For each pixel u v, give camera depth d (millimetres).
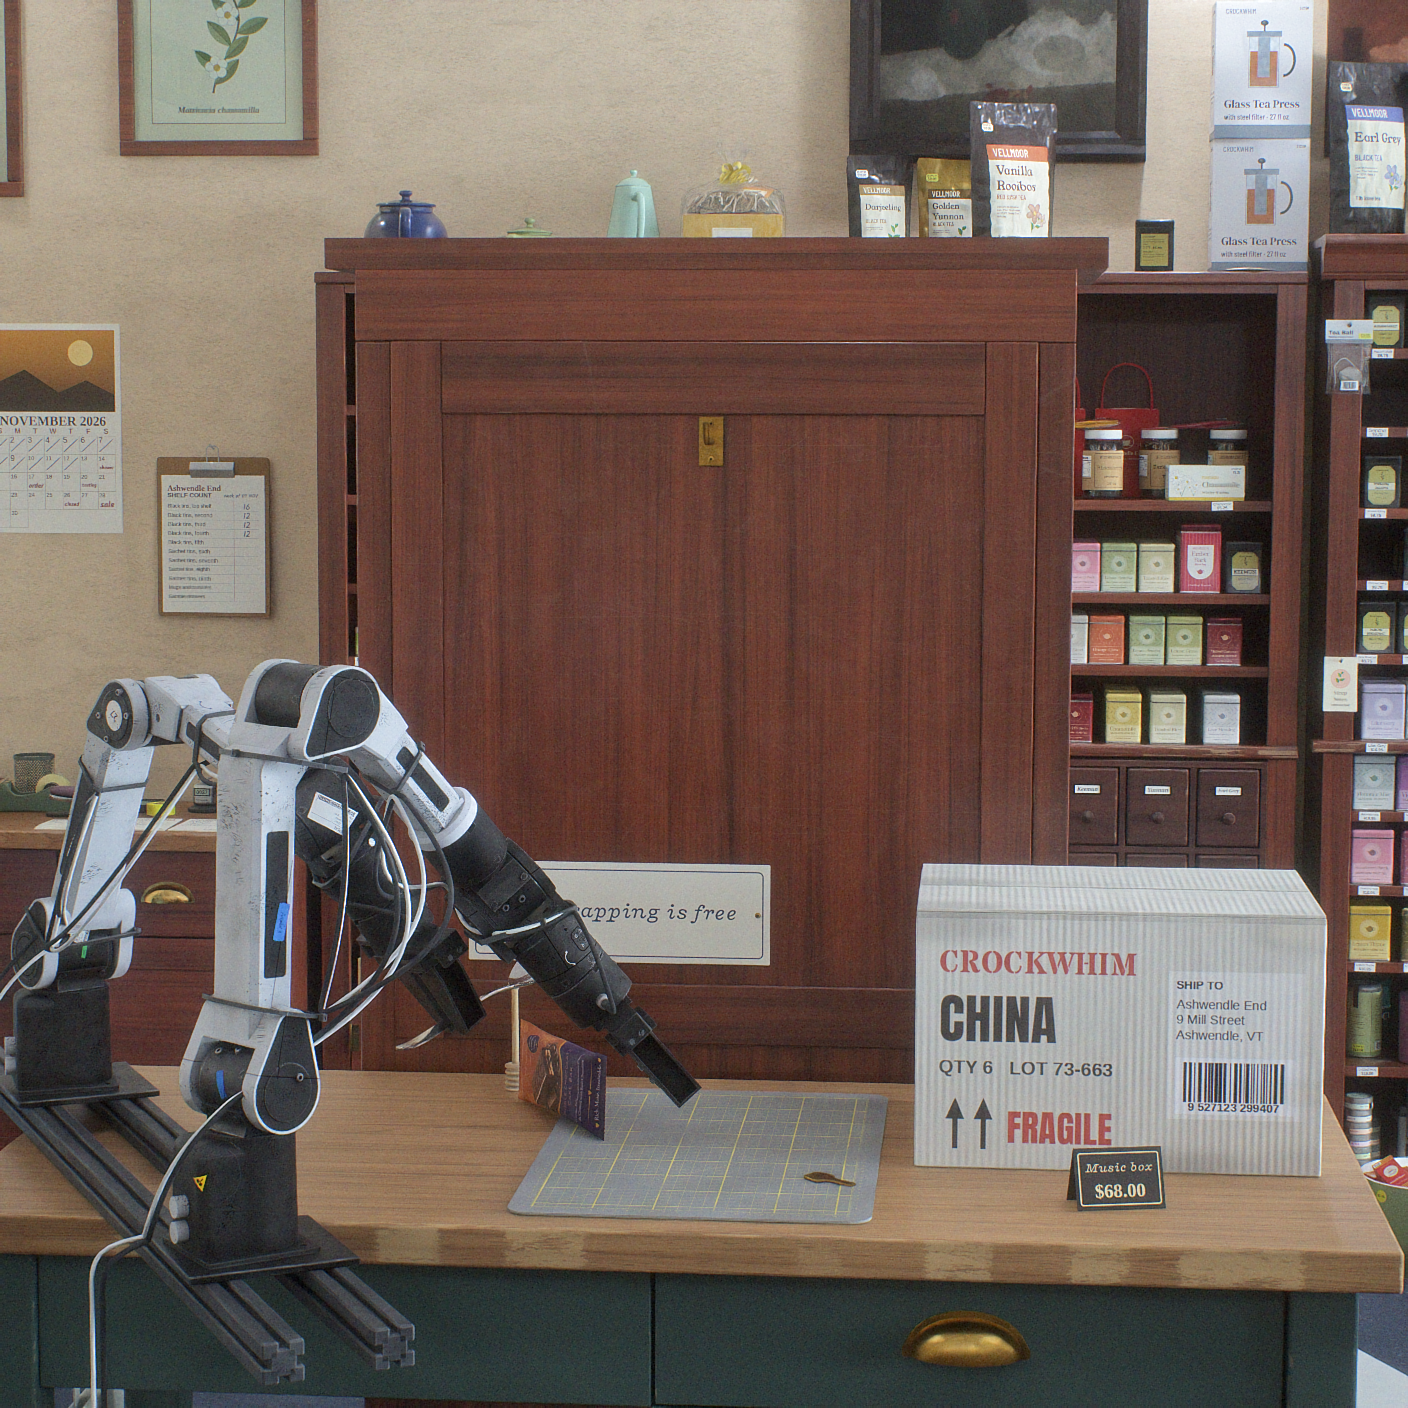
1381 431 5542
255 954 2199
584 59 5899
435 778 2315
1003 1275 2397
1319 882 5615
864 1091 2910
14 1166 2615
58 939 2649
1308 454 5851
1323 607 5603
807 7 5851
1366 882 5643
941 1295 2444
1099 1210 2486
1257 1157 2596
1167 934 2584
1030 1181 2577
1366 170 5486
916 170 5864
